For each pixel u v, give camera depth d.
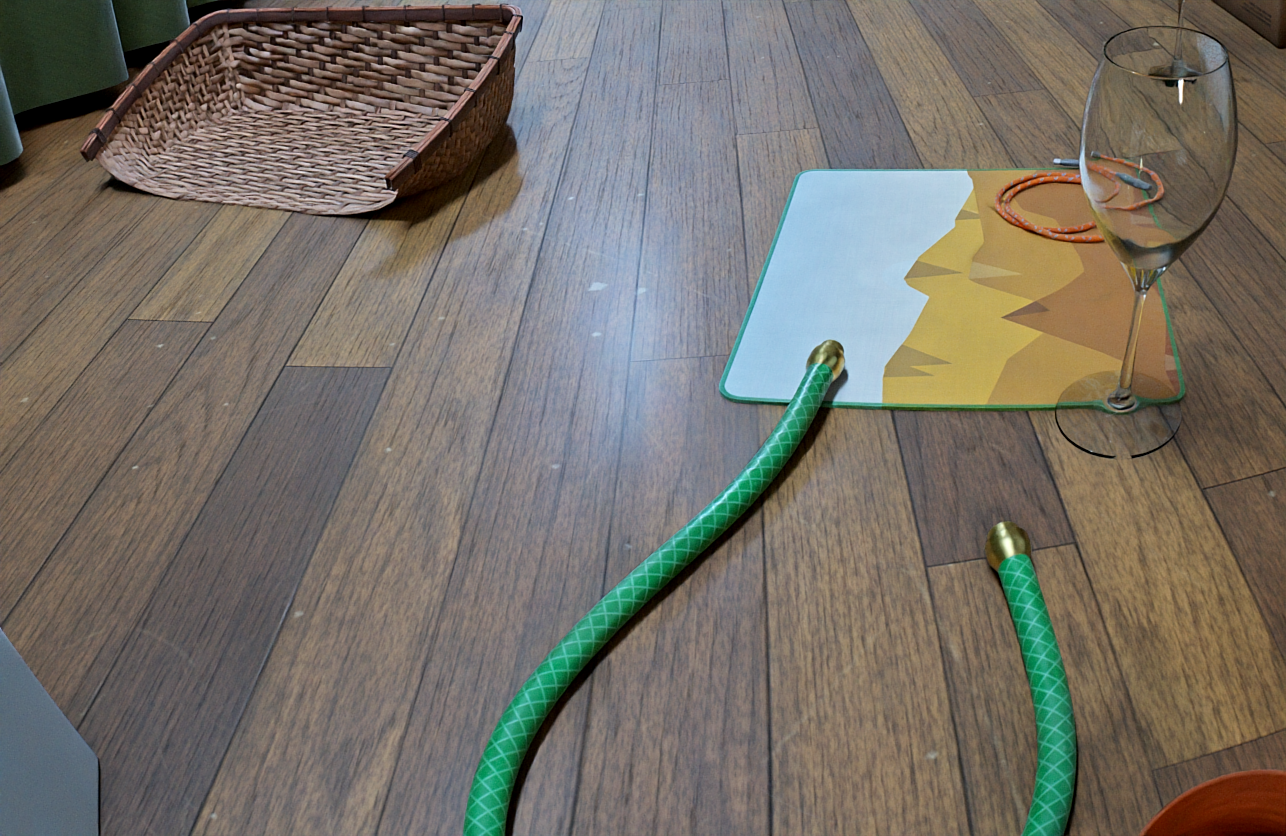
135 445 0.665
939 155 0.949
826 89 1.147
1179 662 0.368
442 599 0.512
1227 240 0.706
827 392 0.642
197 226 1.006
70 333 0.818
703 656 0.451
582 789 0.380
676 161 1.025
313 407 0.700
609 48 1.382
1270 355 0.563
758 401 0.646
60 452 0.656
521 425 0.660
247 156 1.167
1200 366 0.576
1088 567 0.448
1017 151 0.927
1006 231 0.791
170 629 0.493
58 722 0.374
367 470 0.628
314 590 0.524
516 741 0.397
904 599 0.462
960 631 0.431
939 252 0.781
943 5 1.367
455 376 0.723
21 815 0.294
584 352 0.734
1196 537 0.442
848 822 0.338
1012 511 0.504
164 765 0.398
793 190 0.924
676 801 0.367
